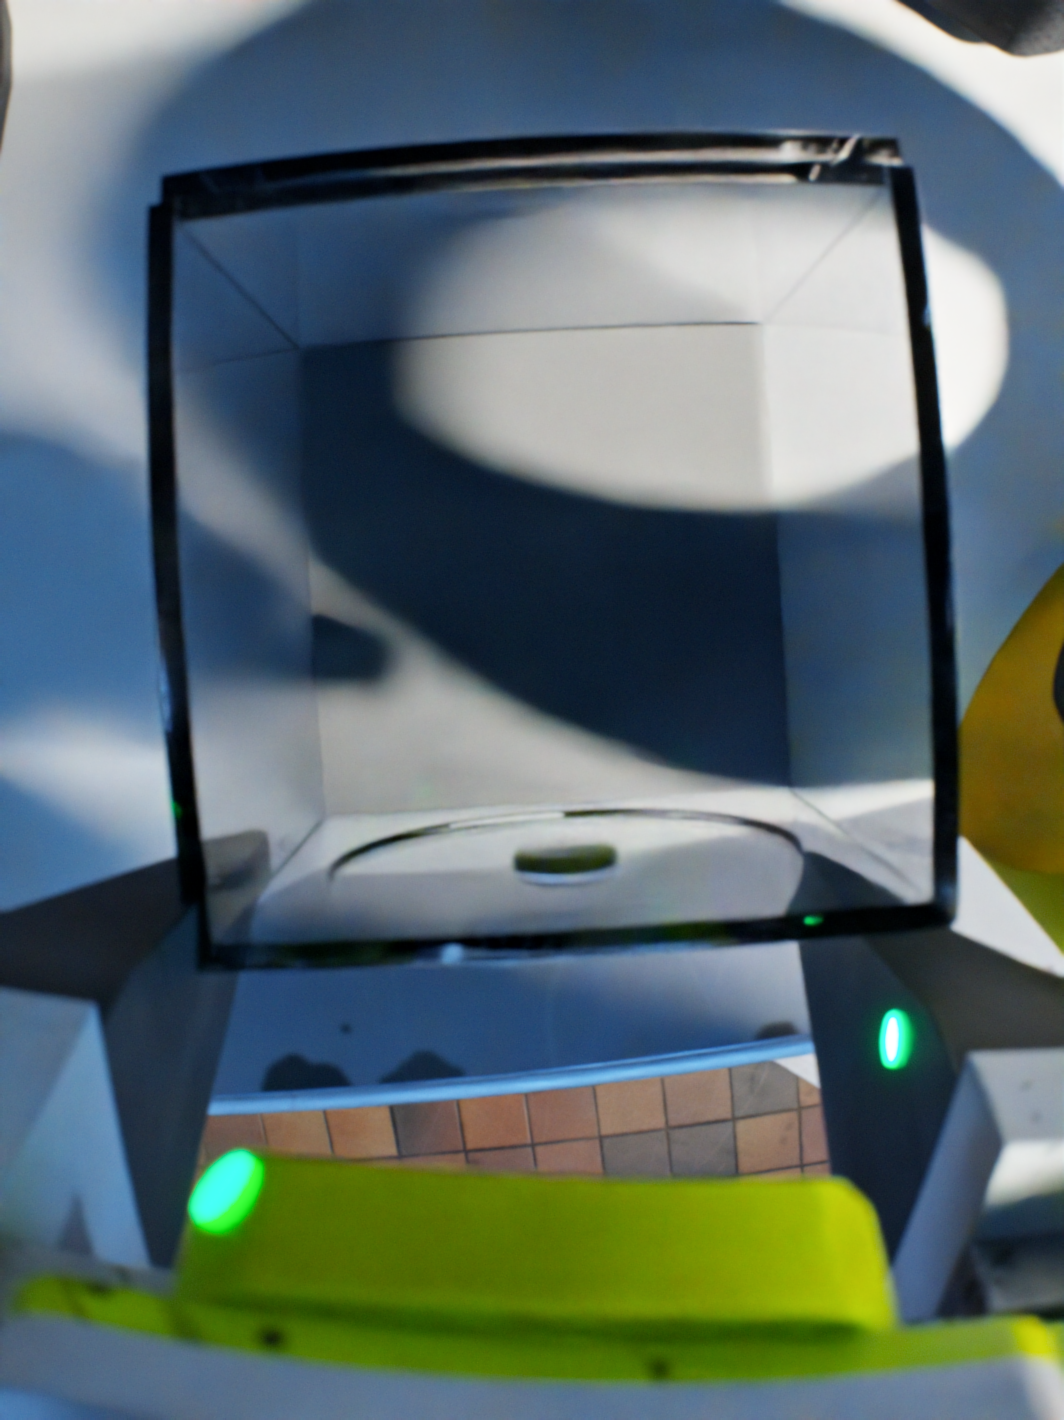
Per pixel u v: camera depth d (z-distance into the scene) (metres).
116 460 0.186
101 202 0.182
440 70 0.181
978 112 0.183
